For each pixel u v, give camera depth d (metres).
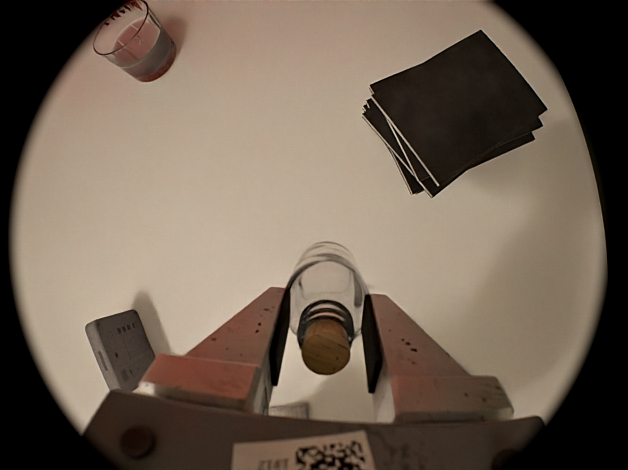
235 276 0.444
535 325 0.382
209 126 0.460
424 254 0.409
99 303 0.477
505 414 0.051
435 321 0.403
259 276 0.439
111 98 0.491
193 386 0.057
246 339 0.076
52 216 0.501
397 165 0.409
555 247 0.382
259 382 0.061
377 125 0.397
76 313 0.484
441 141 0.367
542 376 0.376
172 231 0.461
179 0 0.483
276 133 0.444
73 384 0.483
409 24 0.423
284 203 0.438
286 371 0.429
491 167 0.400
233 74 0.458
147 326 0.462
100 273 0.479
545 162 0.388
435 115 0.369
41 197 0.508
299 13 0.448
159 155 0.470
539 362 0.378
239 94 0.455
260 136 0.447
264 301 0.095
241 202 0.447
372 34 0.430
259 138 0.447
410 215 0.413
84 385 0.479
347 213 0.425
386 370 0.069
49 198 0.504
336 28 0.438
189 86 0.468
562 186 0.383
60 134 0.507
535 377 0.378
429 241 0.408
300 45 0.445
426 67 0.373
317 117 0.437
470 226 0.401
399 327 0.083
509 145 0.380
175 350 0.454
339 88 0.434
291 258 0.434
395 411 0.054
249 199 0.446
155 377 0.058
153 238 0.466
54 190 0.503
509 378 0.384
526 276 0.387
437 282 0.405
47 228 0.502
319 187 0.432
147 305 0.463
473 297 0.397
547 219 0.386
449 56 0.369
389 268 0.415
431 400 0.055
